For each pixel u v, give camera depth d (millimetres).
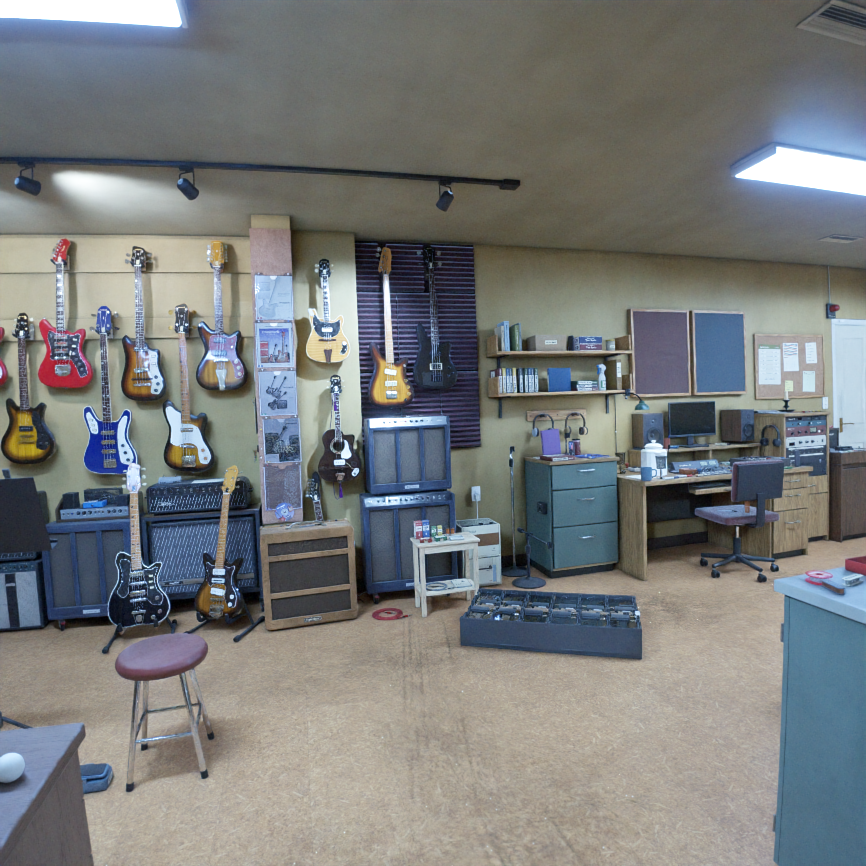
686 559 4384
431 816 1690
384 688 2532
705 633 2961
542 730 2141
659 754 1942
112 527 3315
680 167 2920
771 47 1872
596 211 3596
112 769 1942
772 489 3740
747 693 2313
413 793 1802
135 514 3215
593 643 2768
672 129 2495
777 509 4178
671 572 4071
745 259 4919
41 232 3464
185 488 3511
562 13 1707
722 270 4863
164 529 3481
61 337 3435
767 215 3715
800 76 2049
